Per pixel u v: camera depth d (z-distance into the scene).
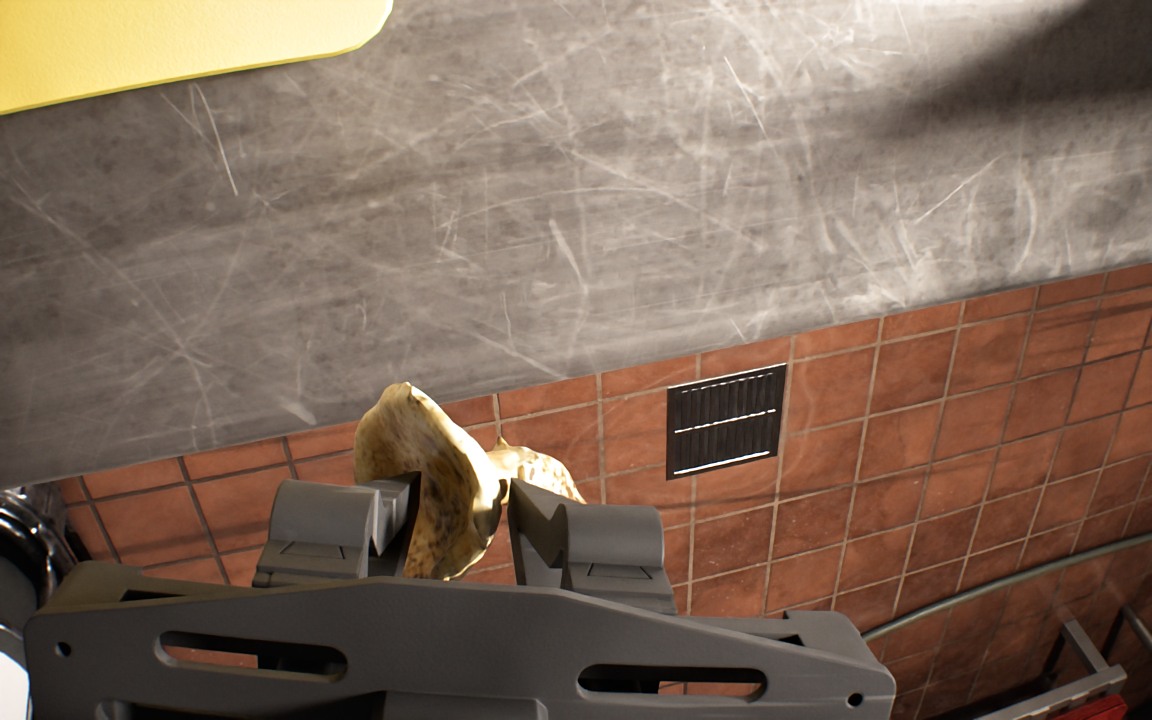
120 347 0.361
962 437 1.945
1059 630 2.525
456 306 0.389
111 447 0.384
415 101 0.338
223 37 0.296
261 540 1.643
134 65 0.292
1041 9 0.376
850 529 2.014
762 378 1.713
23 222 0.323
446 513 0.275
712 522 1.891
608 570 0.206
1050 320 1.824
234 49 0.299
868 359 1.755
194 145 0.326
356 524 0.204
